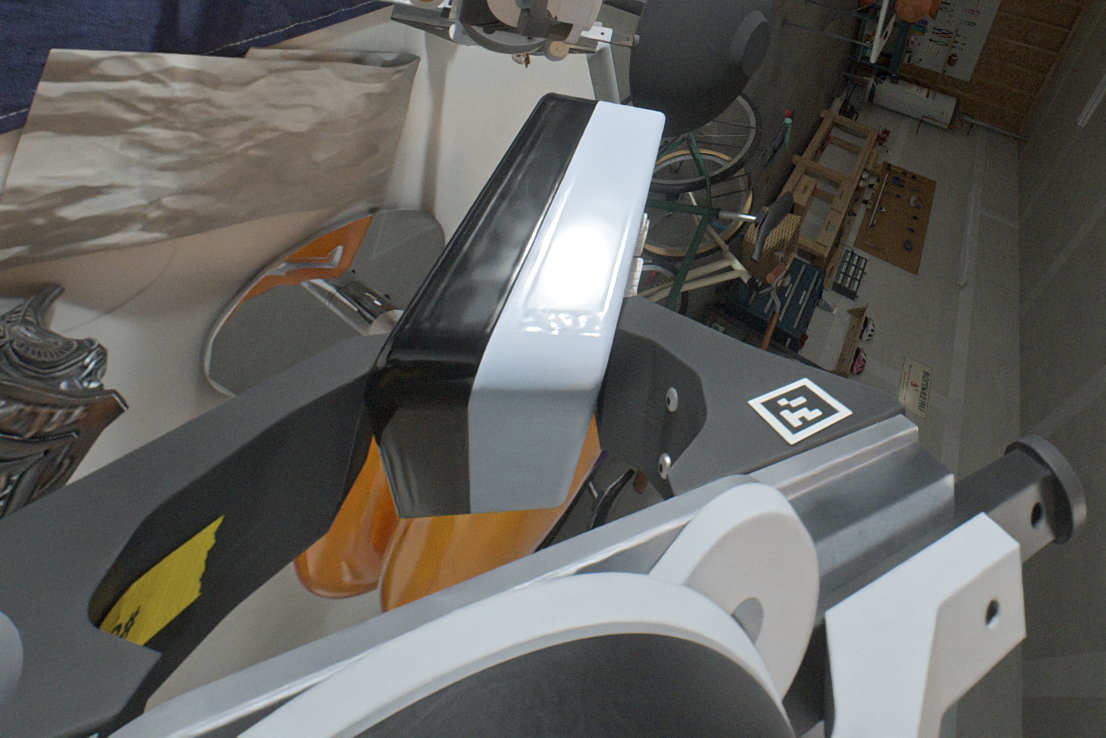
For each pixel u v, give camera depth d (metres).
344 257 0.362
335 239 0.352
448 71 0.402
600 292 0.102
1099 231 3.594
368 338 0.095
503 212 0.109
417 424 0.086
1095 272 3.451
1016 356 4.344
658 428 0.092
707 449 0.065
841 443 0.069
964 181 6.208
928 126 7.125
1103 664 2.187
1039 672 2.623
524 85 0.483
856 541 0.056
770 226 1.524
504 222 0.108
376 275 0.390
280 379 0.079
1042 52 6.305
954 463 3.606
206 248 0.290
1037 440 0.079
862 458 0.067
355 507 0.234
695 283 1.846
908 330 4.443
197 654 0.356
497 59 0.444
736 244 4.380
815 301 4.261
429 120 0.399
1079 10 5.812
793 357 3.758
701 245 1.997
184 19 0.252
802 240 4.564
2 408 0.175
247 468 0.064
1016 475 0.073
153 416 0.291
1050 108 5.950
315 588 0.235
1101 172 3.892
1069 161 4.697
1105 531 2.461
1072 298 3.680
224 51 0.270
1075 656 2.384
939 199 5.891
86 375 0.206
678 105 0.797
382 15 0.342
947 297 4.772
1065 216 4.347
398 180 0.390
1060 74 5.996
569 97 0.150
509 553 0.262
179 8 0.249
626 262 0.111
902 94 6.844
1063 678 2.419
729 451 0.065
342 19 0.318
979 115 7.229
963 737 2.569
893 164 6.339
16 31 0.207
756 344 4.191
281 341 0.338
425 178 0.412
